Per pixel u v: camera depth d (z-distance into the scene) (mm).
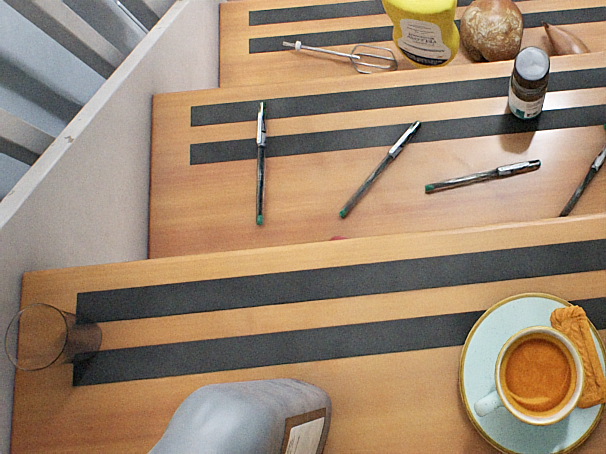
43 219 530
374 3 972
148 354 481
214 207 703
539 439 460
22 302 490
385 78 740
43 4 611
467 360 469
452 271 498
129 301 490
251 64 948
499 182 713
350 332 486
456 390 478
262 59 950
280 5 970
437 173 715
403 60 952
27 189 519
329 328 487
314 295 492
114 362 479
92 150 609
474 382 468
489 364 474
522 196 710
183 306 489
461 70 743
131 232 666
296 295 492
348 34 960
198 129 723
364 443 469
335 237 675
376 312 491
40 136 590
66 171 566
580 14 971
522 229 507
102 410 472
